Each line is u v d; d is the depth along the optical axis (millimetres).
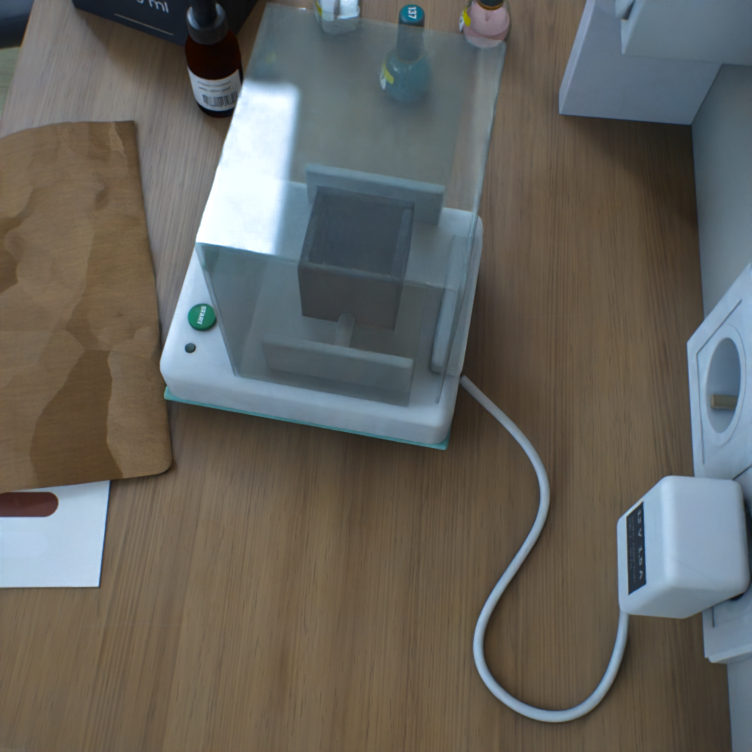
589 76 578
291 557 494
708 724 469
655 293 564
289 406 489
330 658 475
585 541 503
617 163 600
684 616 398
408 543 499
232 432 520
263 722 462
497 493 512
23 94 605
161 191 580
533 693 472
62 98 604
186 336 485
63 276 552
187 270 504
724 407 414
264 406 496
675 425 531
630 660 480
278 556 494
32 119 597
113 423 506
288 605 485
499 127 607
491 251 571
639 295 563
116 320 535
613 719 468
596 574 496
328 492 509
